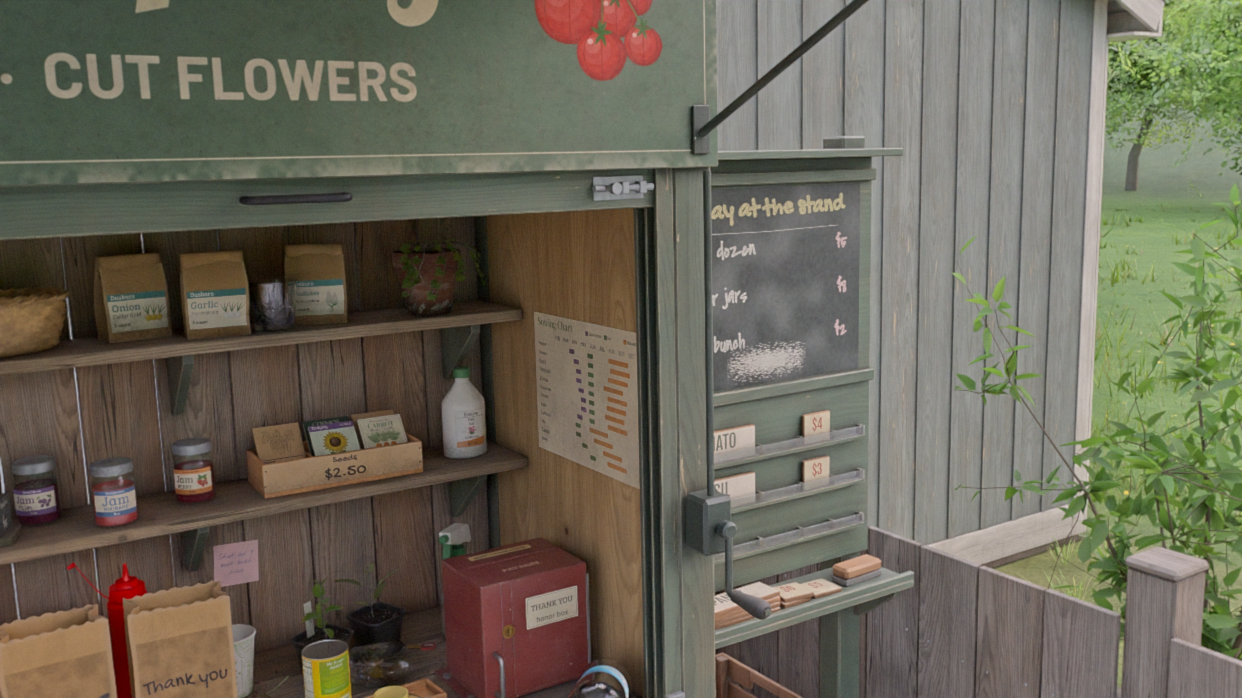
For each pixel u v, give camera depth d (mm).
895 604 2361
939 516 4574
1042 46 4555
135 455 1932
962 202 4400
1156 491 3009
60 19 1161
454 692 1907
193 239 1939
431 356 2211
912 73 4173
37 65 1155
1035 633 2058
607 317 1833
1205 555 2867
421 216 1438
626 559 1866
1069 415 4965
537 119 1476
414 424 2209
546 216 1974
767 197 1986
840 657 2264
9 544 1693
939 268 4388
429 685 1900
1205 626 2890
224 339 1803
